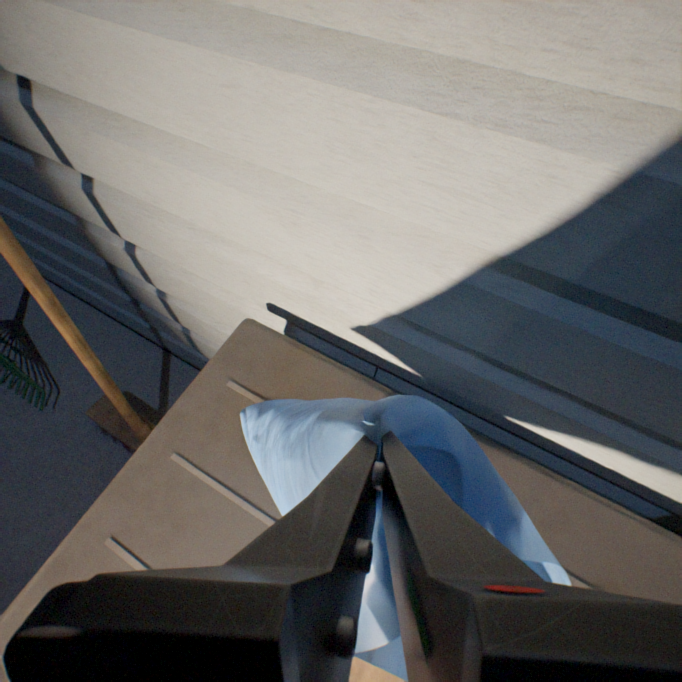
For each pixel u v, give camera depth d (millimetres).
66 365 1195
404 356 492
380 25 242
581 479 501
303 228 404
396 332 467
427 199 298
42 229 942
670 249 235
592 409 401
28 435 1099
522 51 216
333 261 419
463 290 352
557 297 317
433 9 206
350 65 260
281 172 386
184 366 1169
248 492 449
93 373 757
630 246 246
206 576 52
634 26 173
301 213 390
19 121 556
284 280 512
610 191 229
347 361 597
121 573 50
